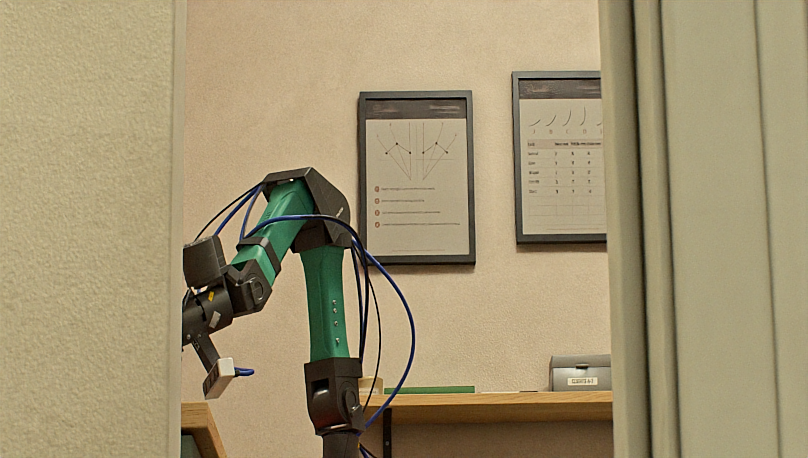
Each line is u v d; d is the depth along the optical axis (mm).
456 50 4781
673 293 730
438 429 4571
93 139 1997
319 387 3248
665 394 722
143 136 1998
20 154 1992
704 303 715
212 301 3014
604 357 4498
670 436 718
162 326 1954
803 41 736
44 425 1930
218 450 2767
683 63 736
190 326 2990
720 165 727
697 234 721
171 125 2002
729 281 717
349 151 4719
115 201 1982
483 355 4612
